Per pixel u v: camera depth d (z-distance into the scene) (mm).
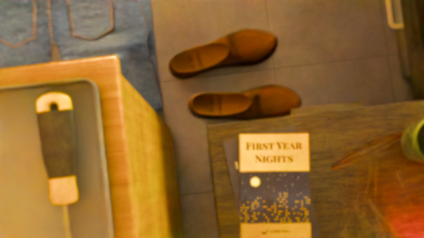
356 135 1268
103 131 669
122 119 670
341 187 1262
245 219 1218
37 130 666
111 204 664
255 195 1221
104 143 668
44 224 660
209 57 1862
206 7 1894
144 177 903
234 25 1890
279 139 1228
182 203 1857
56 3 1872
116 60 674
